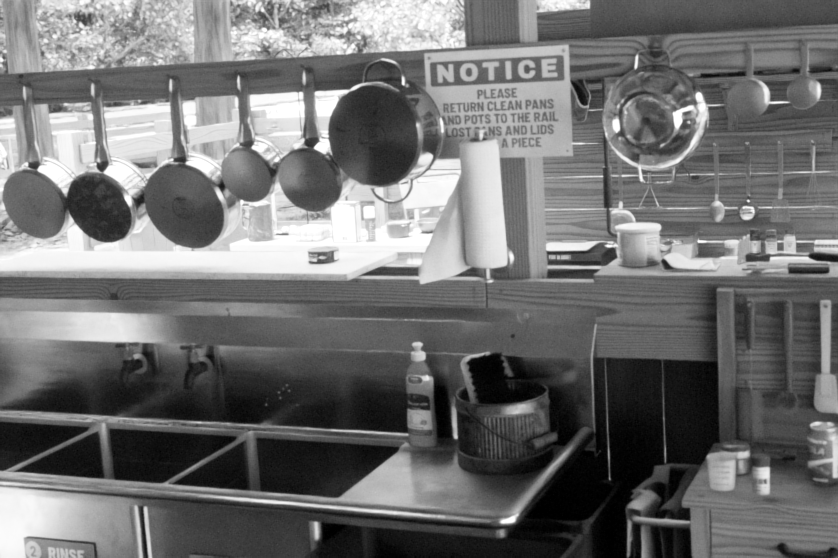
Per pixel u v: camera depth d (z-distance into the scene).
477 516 2.571
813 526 2.582
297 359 3.361
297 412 3.390
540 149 3.070
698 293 2.993
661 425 3.247
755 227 5.496
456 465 3.055
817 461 2.660
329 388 3.341
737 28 3.072
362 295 3.316
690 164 5.550
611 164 5.677
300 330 3.375
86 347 3.605
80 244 10.158
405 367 3.249
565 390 3.102
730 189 5.506
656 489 3.033
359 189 12.272
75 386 3.644
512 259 3.181
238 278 3.401
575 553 2.682
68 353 3.632
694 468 2.994
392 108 3.057
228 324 3.462
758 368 2.950
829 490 2.651
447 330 3.227
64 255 3.897
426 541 2.883
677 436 3.237
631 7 3.155
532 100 3.056
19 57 15.232
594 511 3.075
